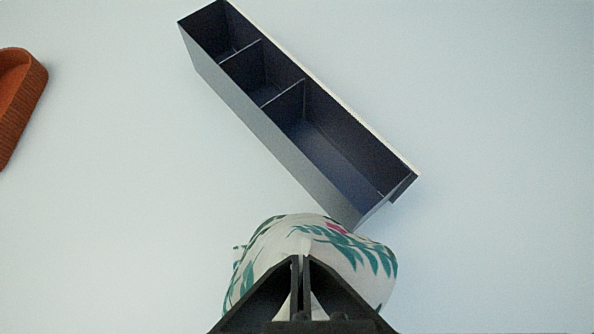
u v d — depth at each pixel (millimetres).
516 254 296
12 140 330
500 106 365
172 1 427
